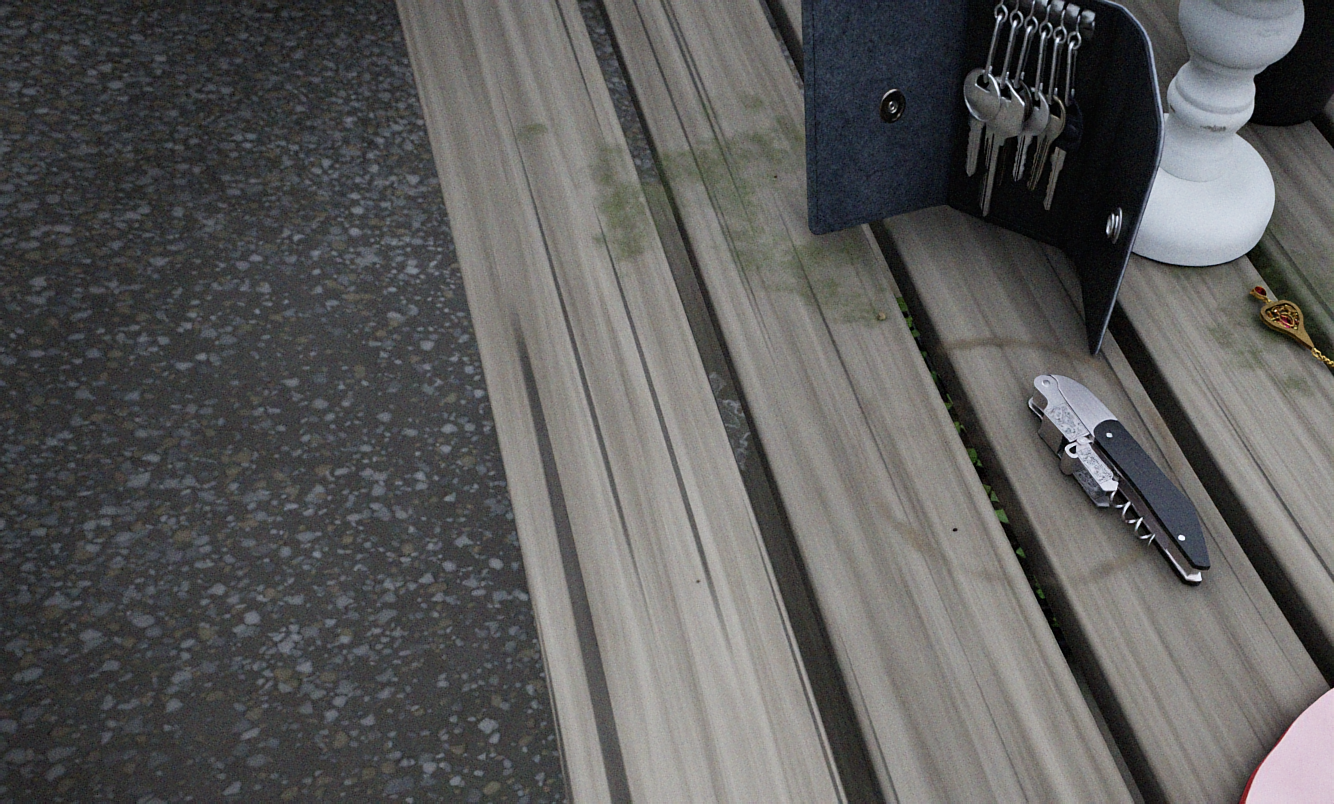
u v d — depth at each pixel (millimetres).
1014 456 408
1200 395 444
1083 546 387
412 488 1282
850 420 406
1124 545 390
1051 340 450
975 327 448
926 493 390
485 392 1385
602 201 454
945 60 430
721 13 548
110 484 1225
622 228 447
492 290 414
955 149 465
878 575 365
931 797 319
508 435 375
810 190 443
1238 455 426
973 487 396
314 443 1298
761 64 530
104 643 1119
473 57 493
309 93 1653
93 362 1315
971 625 359
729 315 428
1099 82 418
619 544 356
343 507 1252
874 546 372
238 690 1109
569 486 367
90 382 1298
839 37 397
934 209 489
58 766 1045
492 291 414
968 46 427
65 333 1332
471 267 419
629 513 364
